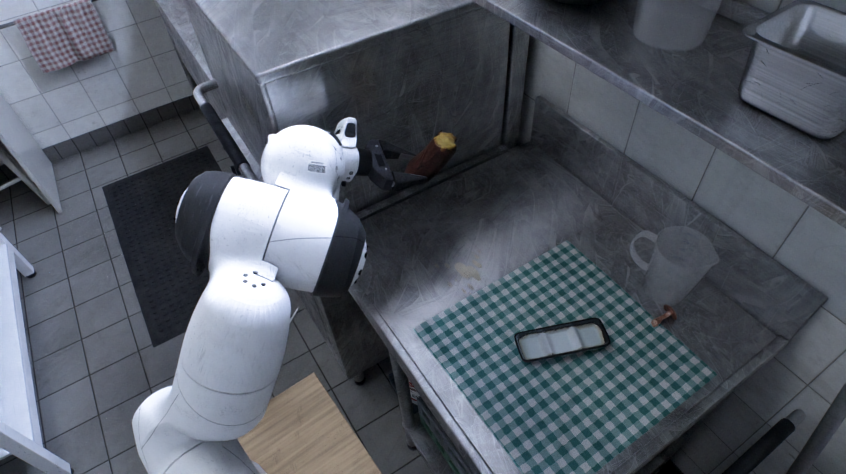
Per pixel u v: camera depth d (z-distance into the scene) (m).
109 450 1.869
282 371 2.055
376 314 1.148
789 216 0.963
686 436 1.434
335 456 1.004
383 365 2.054
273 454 1.011
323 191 0.634
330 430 1.038
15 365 1.848
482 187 1.417
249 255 0.562
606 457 0.937
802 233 0.955
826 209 0.598
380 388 1.991
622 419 0.981
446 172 1.463
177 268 2.421
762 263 1.038
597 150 1.311
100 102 2.947
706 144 1.051
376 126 1.236
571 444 0.955
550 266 1.229
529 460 0.940
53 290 2.370
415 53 1.165
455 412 1.006
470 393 1.030
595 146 1.310
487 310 1.156
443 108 1.320
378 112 1.213
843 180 0.614
